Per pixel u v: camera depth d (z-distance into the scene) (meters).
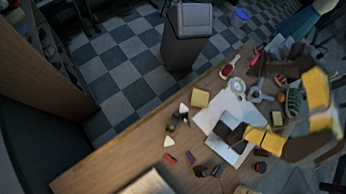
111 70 1.590
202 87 0.665
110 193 0.456
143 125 0.567
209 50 1.909
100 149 0.507
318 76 0.228
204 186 0.515
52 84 0.652
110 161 0.500
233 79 0.688
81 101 1.027
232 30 2.170
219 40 2.018
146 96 1.549
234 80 0.696
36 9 0.761
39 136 0.581
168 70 1.647
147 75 1.634
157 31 1.885
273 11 2.876
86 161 0.481
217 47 1.957
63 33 1.502
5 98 0.448
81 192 0.436
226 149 0.571
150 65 1.684
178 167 0.530
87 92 1.362
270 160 0.591
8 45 0.323
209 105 0.638
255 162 0.578
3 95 0.442
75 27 1.733
